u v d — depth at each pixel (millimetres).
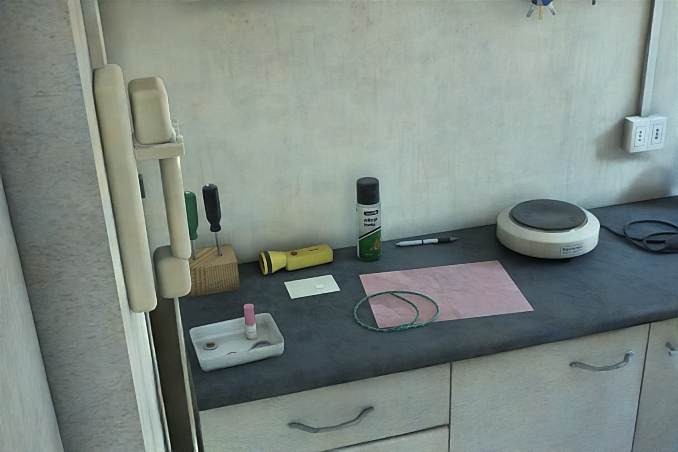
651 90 1840
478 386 1527
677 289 1582
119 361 615
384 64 1658
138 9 1489
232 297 1619
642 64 1821
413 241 1796
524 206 1785
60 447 615
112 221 685
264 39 1572
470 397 1533
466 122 1761
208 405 1347
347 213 1773
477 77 1726
